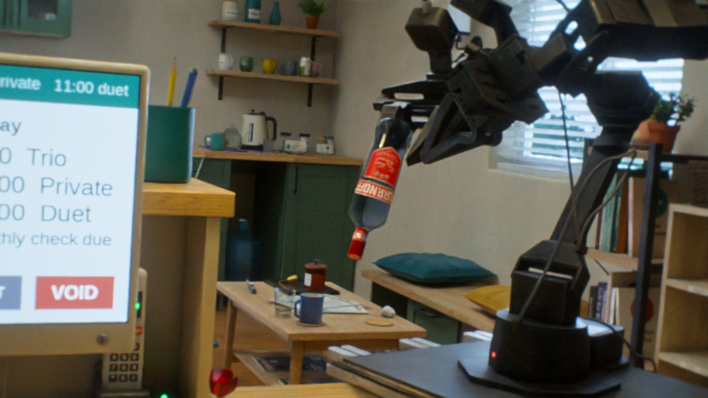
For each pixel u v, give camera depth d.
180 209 1.173
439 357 1.416
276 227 5.704
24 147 0.982
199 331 1.206
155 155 1.254
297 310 3.466
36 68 0.978
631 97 1.368
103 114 1.007
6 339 0.996
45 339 1.010
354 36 5.933
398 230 5.277
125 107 1.015
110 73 1.006
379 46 5.588
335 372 1.439
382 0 5.571
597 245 3.275
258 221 6.027
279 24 5.977
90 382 1.261
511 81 0.913
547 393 1.240
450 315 3.756
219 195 1.189
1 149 0.974
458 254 4.663
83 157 1.004
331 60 6.243
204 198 1.183
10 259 0.988
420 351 1.445
